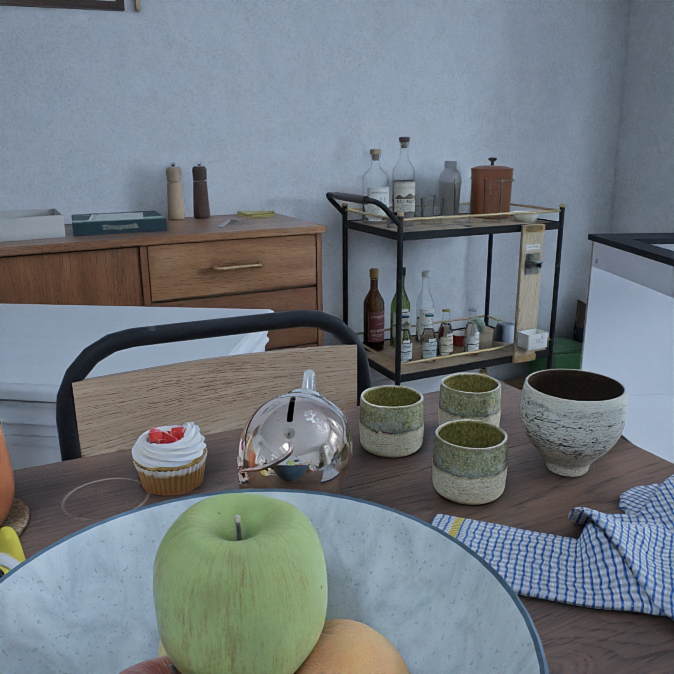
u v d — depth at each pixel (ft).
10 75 6.326
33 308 4.519
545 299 10.008
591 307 5.881
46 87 6.488
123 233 6.068
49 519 1.808
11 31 6.235
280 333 6.633
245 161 7.535
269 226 6.459
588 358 6.016
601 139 9.711
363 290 8.615
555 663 1.292
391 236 7.019
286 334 6.664
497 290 9.566
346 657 0.943
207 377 2.628
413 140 8.384
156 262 5.934
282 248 6.418
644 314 5.950
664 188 9.244
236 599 0.832
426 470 2.074
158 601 0.890
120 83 6.770
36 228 5.749
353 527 1.343
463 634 1.114
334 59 7.680
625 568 1.490
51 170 6.697
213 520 0.940
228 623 0.832
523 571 1.552
